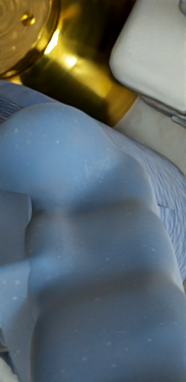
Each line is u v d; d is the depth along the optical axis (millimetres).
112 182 120
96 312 89
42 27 259
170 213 253
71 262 101
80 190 120
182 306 88
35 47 264
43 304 97
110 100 290
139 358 81
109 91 287
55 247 102
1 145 123
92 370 81
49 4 259
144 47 244
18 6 280
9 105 203
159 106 264
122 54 246
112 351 82
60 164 120
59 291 97
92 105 288
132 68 245
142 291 91
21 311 103
